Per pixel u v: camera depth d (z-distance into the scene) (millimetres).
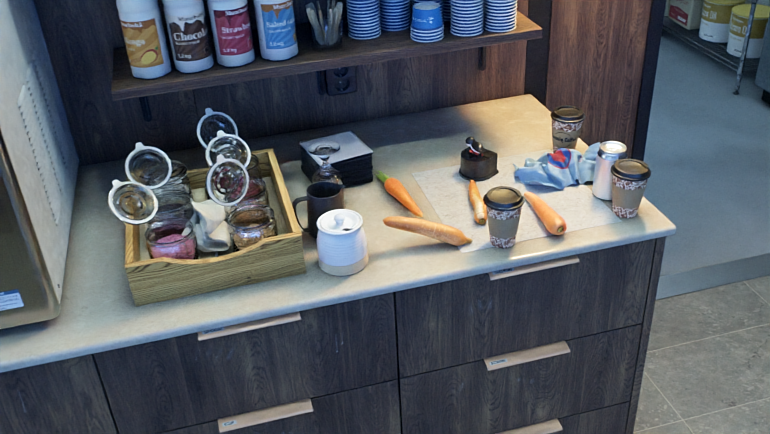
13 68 1526
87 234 1805
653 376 2597
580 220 1747
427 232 1665
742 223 3325
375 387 1747
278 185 1760
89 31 1928
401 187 1841
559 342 1827
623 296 1804
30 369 1492
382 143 2115
